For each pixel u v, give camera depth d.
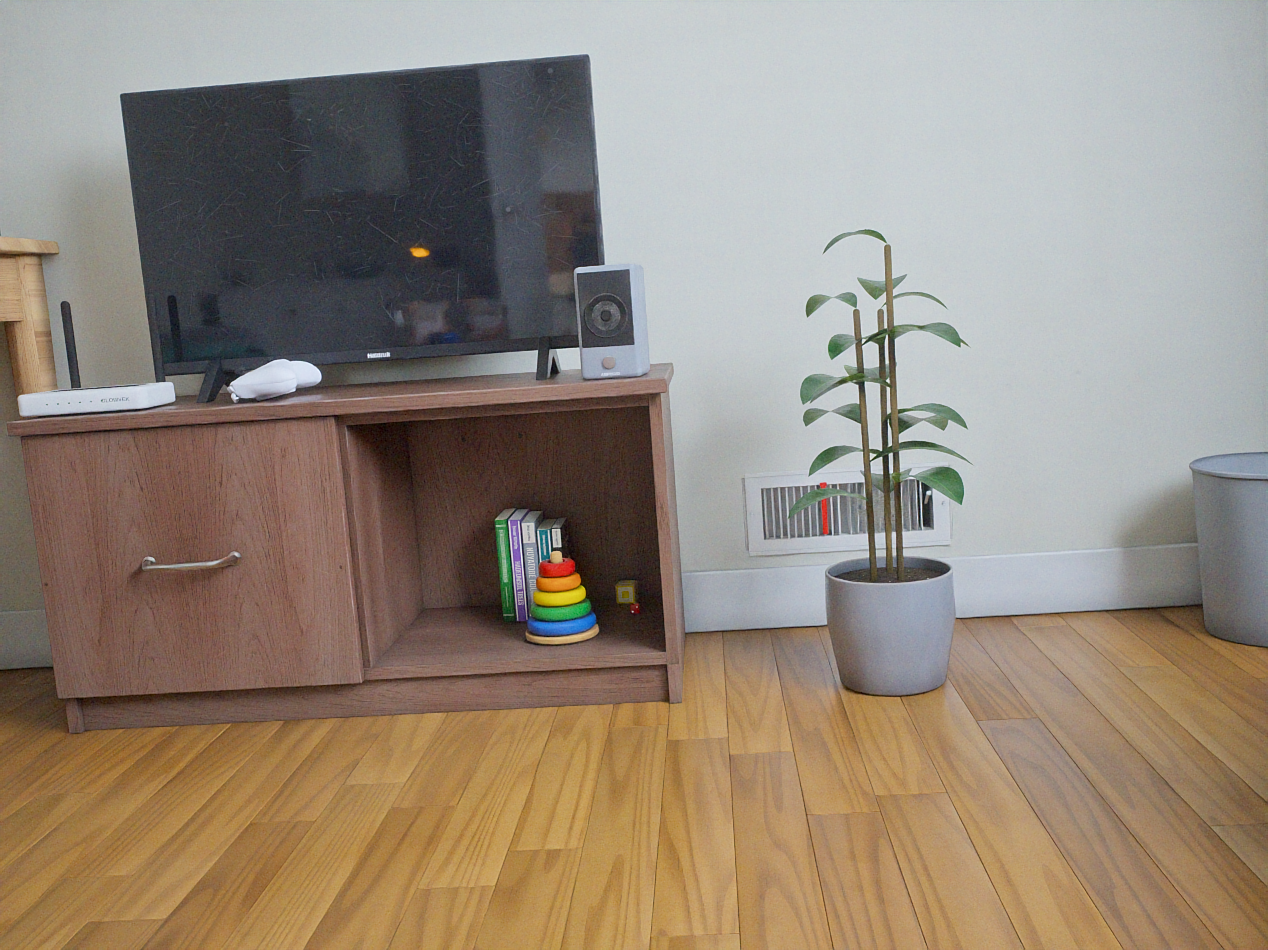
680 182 2.050
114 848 1.417
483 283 1.885
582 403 1.727
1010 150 2.014
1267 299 2.027
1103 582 2.098
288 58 2.055
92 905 1.278
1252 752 1.460
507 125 1.847
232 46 2.057
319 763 1.645
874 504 2.134
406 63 2.046
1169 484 2.081
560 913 1.190
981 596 2.113
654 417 1.725
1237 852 1.216
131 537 1.771
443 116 1.851
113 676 1.804
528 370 2.111
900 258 2.049
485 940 1.149
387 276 1.891
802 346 2.080
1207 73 1.980
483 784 1.531
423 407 1.708
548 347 1.875
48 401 1.762
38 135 2.097
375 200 1.875
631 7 2.013
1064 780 1.418
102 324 2.139
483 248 1.877
